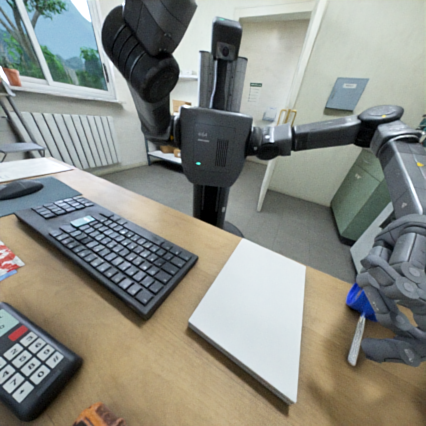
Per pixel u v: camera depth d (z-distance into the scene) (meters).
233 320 0.220
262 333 0.211
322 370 0.201
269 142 0.592
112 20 0.238
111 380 0.172
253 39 3.129
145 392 0.168
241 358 0.186
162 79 0.292
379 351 0.151
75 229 0.324
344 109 1.772
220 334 0.204
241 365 0.190
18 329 0.183
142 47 0.252
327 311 0.267
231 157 0.632
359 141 0.526
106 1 1.751
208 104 0.686
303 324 0.245
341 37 1.586
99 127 2.008
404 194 0.320
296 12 1.642
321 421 0.166
